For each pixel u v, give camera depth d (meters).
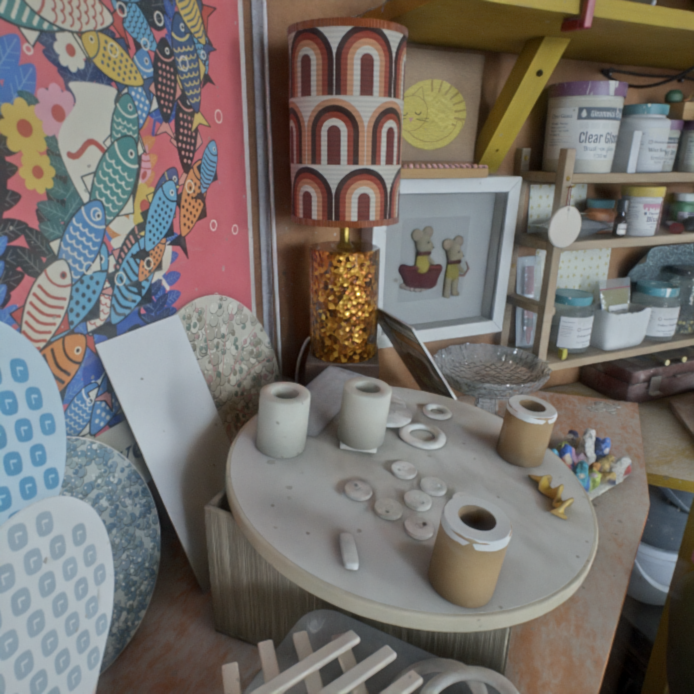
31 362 0.287
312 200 0.649
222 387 0.692
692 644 0.588
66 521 0.288
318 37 0.587
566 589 0.413
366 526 0.450
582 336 0.966
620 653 1.143
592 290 1.070
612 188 1.014
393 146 0.644
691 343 1.071
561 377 1.119
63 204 0.462
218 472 0.613
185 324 0.630
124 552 0.513
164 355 0.583
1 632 0.241
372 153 0.627
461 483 0.522
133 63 0.512
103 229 0.506
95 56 0.472
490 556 0.367
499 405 0.985
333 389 0.673
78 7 0.450
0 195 0.409
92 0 0.461
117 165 0.511
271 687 0.358
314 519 0.450
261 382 0.775
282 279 0.811
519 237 0.921
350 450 0.552
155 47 0.536
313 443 0.555
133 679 0.469
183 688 0.462
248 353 0.751
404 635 0.429
